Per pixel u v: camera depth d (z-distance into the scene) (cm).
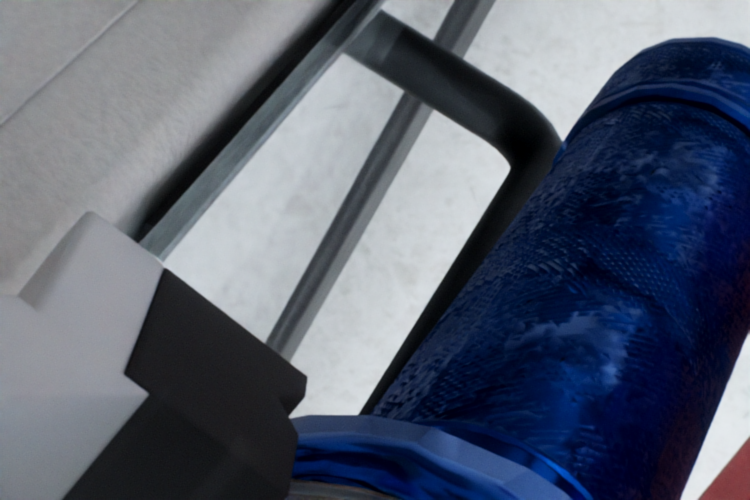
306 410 64.7
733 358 17.7
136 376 8.7
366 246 60.4
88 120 24.8
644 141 19.1
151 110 25.4
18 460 8.1
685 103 20.3
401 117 49.1
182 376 9.0
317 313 60.1
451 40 47.5
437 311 30.6
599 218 17.4
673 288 16.7
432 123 57.2
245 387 9.4
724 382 17.3
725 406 58.5
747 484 172.4
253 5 28.1
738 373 57.8
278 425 9.3
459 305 16.4
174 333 9.3
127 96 25.4
